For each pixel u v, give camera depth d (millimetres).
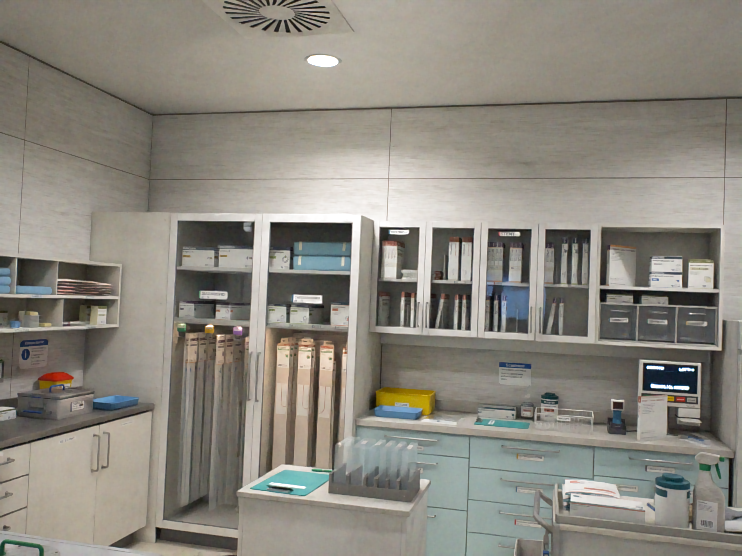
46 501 3619
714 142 4434
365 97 4756
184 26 3613
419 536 2732
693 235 4403
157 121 5431
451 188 4838
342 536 2525
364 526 2506
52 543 1767
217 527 4434
